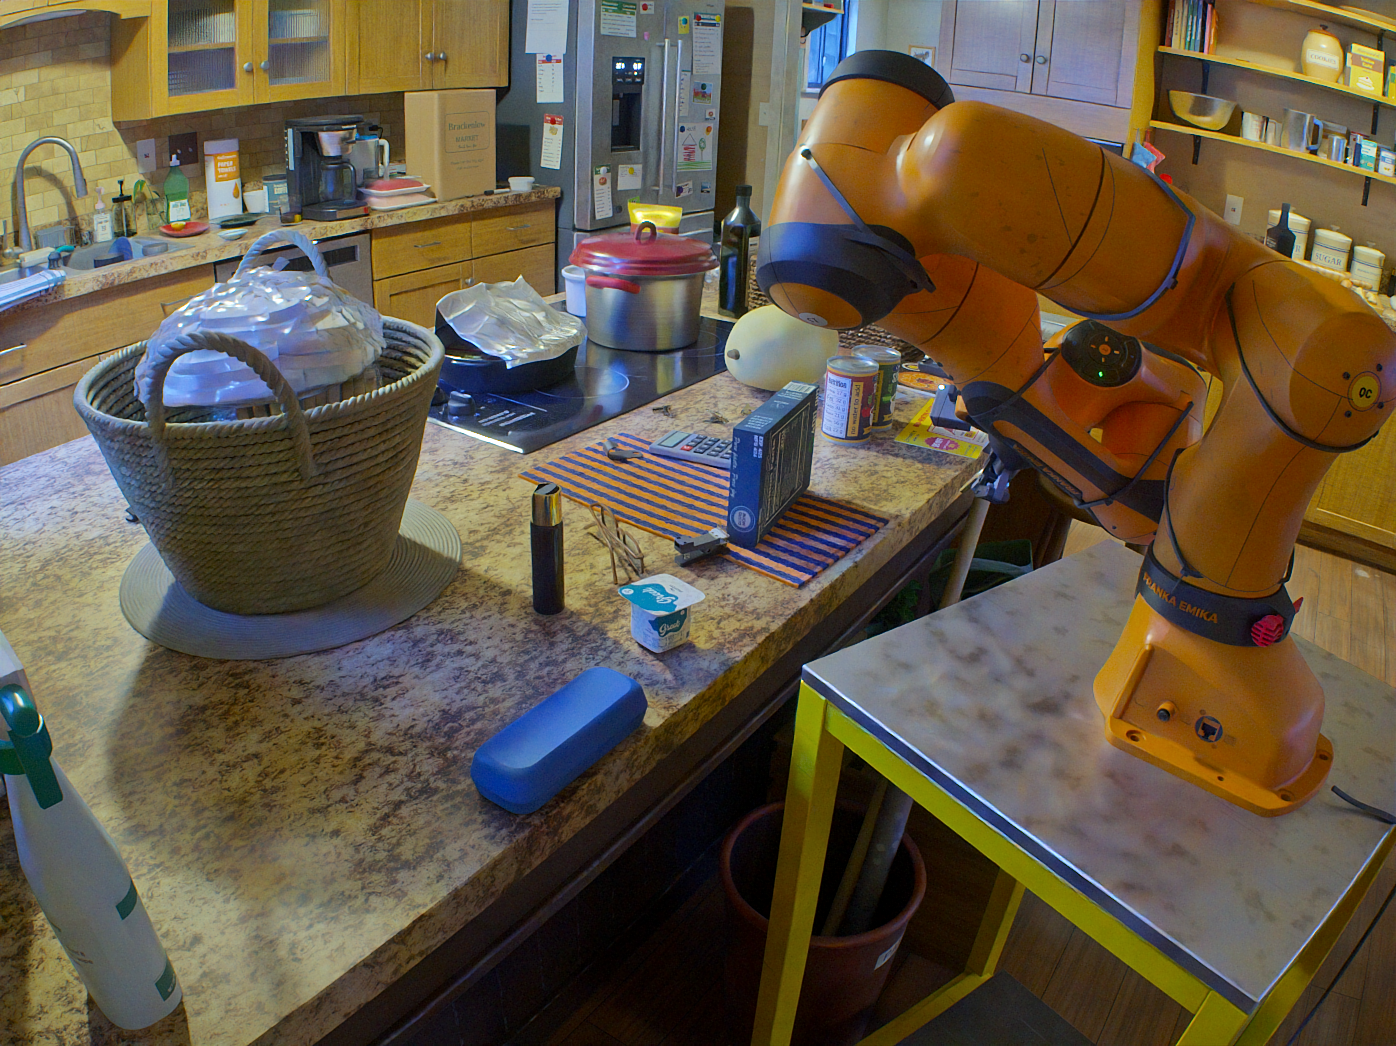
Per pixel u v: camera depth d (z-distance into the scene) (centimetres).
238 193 310.4
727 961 139.3
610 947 154.9
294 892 60.3
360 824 66.9
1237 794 66.2
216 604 89.8
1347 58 288.3
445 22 336.6
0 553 97.7
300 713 77.8
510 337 147.8
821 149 64.0
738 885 146.1
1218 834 63.6
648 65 377.4
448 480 121.0
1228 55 326.3
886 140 63.1
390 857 64.3
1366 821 63.5
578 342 154.6
